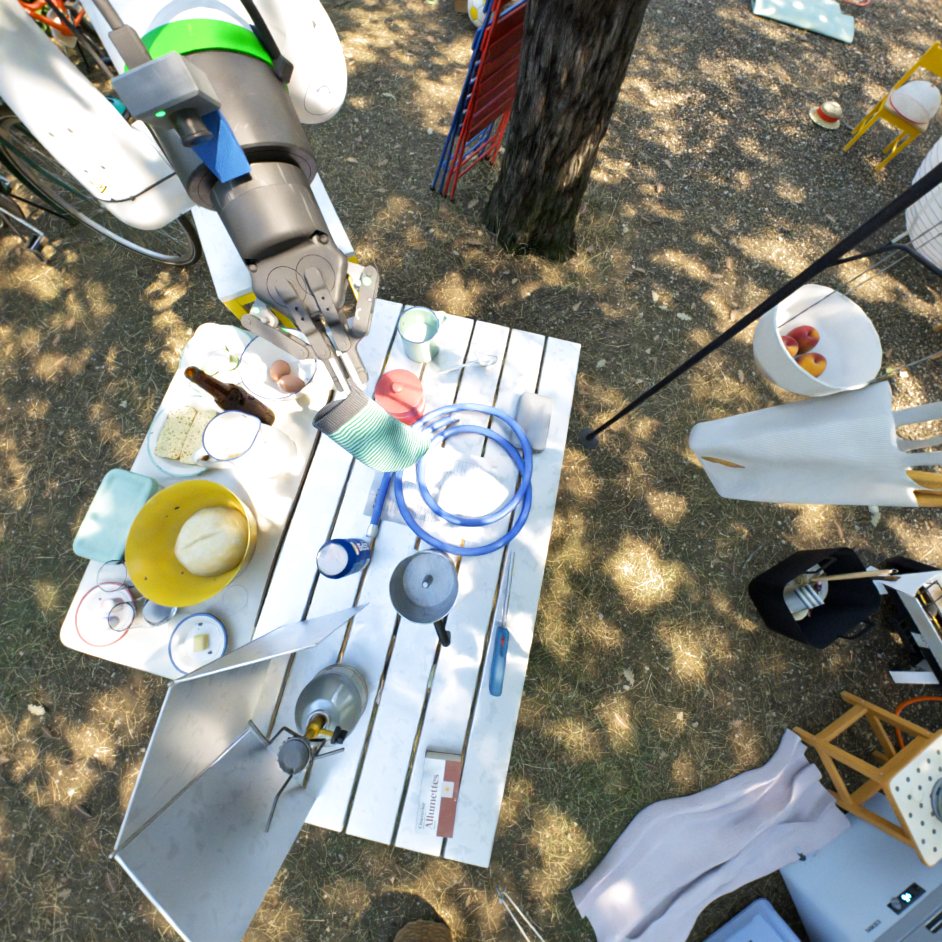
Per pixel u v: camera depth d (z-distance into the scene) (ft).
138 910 3.470
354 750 1.773
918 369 5.470
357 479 2.115
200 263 5.469
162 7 0.551
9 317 5.149
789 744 3.965
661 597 4.454
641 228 5.924
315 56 0.901
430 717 1.822
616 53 3.300
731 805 3.806
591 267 5.664
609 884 3.554
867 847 3.415
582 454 4.877
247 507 2.165
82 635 2.095
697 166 6.381
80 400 4.856
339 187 5.906
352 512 2.067
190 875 1.109
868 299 5.776
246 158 0.697
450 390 2.274
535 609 1.968
